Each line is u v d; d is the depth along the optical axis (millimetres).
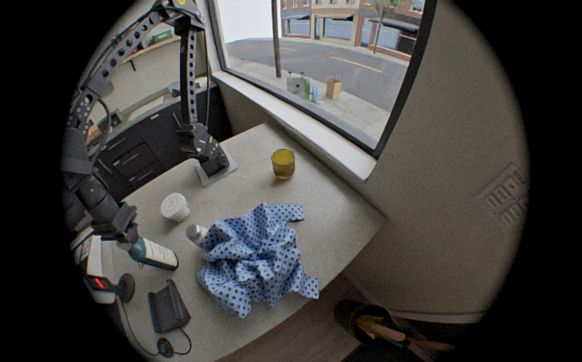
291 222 436
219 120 1563
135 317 219
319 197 488
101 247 324
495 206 157
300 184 521
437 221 300
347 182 540
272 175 547
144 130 1076
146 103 1198
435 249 329
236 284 270
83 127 111
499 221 154
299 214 440
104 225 159
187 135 383
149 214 436
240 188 512
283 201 480
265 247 332
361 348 696
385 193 415
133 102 1107
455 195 240
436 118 217
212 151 480
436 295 369
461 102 166
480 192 185
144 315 232
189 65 344
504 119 111
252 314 284
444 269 316
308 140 570
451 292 305
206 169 504
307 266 359
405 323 676
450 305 315
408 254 432
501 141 127
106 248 328
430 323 461
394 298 631
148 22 160
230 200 482
